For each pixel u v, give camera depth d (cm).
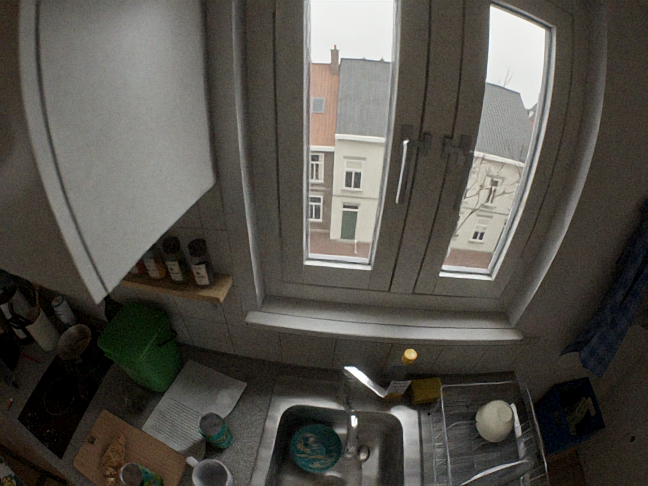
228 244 56.2
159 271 57.5
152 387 65.2
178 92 30.8
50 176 15.2
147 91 24.8
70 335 73.4
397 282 63.6
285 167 51.9
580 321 54.1
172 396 67.3
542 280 49.2
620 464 41.0
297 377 74.7
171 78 28.5
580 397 71.1
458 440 55.1
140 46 21.1
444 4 29.0
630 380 63.9
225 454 55.1
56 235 17.4
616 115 23.8
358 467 64.3
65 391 60.2
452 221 52.3
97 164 20.3
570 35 22.9
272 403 67.7
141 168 27.0
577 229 40.1
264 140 49.2
